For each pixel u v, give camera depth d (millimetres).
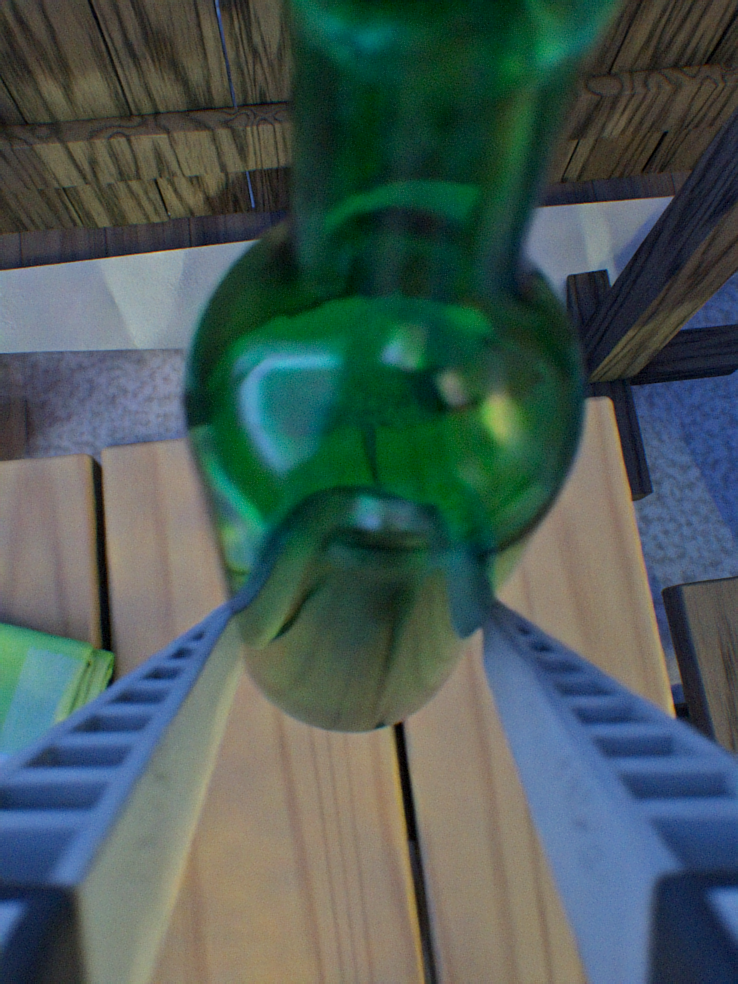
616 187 1249
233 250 1133
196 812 129
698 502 1138
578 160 1131
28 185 989
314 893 322
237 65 884
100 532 362
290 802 329
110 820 87
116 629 343
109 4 787
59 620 343
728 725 633
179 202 1111
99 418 1144
